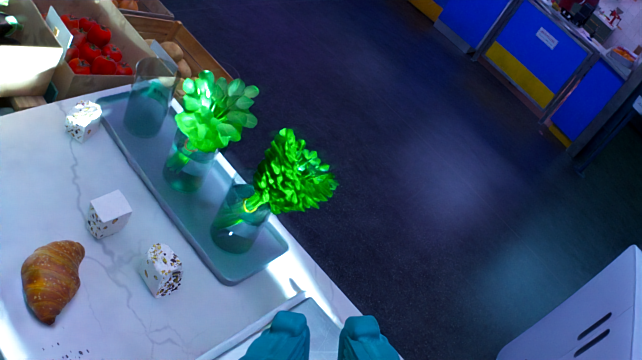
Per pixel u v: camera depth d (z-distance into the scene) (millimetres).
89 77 994
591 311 1699
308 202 710
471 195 3099
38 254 638
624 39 6260
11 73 828
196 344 715
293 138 764
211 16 3195
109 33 1231
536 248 3039
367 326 237
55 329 627
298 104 2933
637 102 3605
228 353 614
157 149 938
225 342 641
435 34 4775
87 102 860
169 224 841
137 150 914
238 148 2464
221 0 3399
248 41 3172
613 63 3937
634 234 3955
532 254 2973
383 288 2256
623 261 1732
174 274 724
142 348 672
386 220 2582
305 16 3771
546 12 4179
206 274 808
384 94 3465
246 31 3247
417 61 4111
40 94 923
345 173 2693
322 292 886
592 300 1758
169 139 969
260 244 896
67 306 659
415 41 4402
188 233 821
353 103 3204
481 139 3681
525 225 3160
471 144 3552
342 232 2387
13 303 619
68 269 649
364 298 2169
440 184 3023
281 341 230
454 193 3026
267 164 744
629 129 6198
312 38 3569
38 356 589
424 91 3781
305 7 3885
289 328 237
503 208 3172
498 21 4485
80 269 708
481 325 2359
